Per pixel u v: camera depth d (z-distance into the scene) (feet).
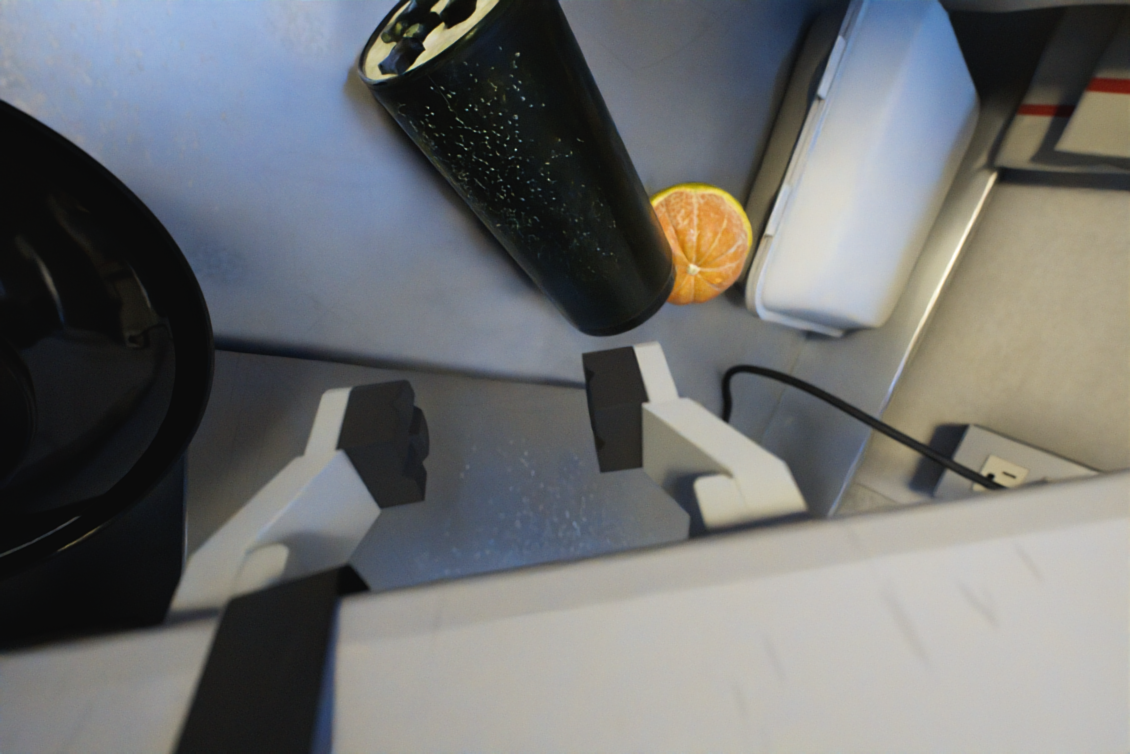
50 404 0.393
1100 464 1.502
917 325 1.735
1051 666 0.166
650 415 0.294
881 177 1.223
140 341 0.437
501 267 0.940
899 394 1.835
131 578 0.729
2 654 0.200
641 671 0.174
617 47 0.925
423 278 0.848
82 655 0.194
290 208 0.686
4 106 0.363
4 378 0.352
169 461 0.515
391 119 0.726
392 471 0.310
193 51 0.569
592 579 0.199
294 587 0.204
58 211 0.384
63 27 0.503
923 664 0.169
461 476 0.888
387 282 0.811
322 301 0.757
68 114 0.526
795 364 1.986
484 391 0.962
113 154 0.558
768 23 1.162
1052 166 1.512
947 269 1.693
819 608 0.183
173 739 0.171
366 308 0.804
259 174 0.650
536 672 0.176
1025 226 1.643
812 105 1.183
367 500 0.318
